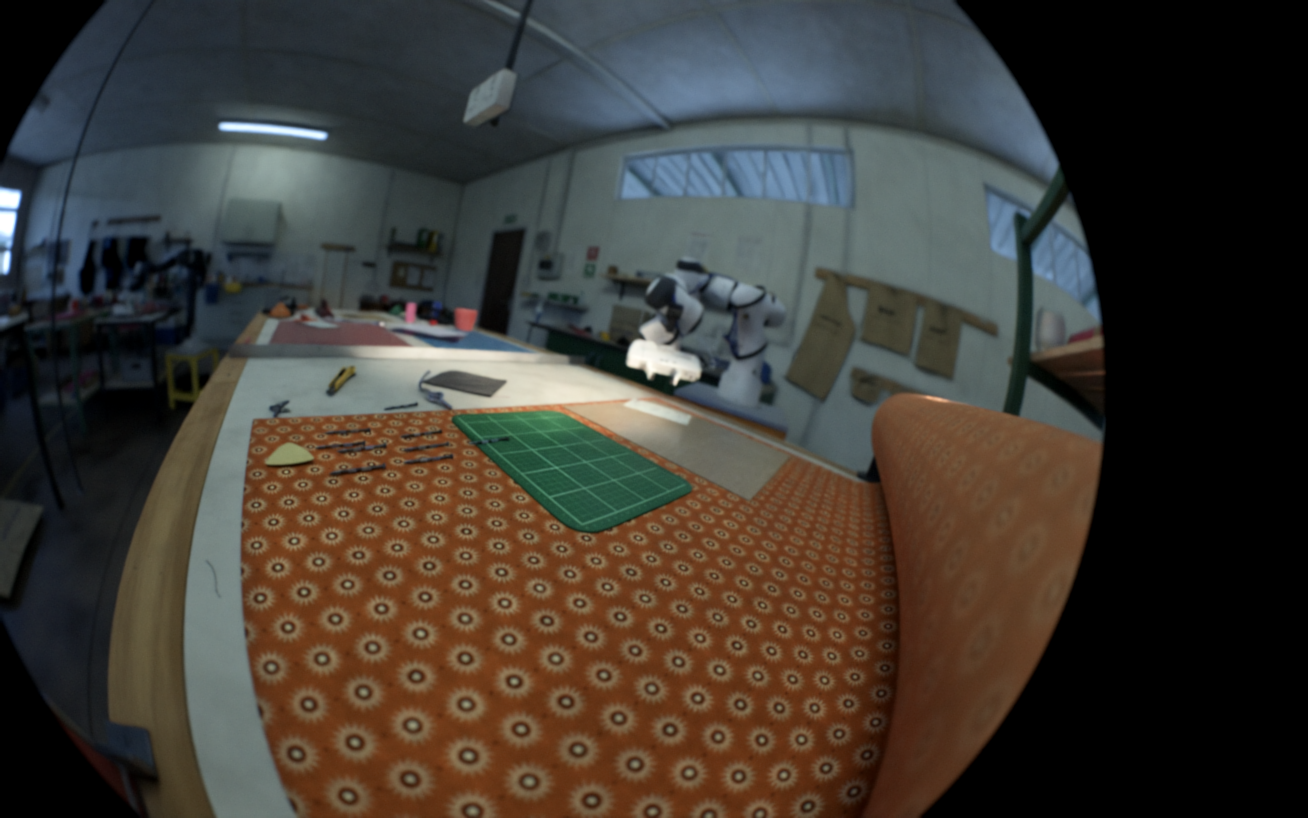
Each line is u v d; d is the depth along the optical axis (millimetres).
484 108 698
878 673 105
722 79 1567
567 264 3622
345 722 99
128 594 90
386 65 1967
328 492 274
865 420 1550
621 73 1878
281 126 2808
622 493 374
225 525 191
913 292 1215
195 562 146
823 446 1782
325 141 3552
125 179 1948
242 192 3388
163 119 1644
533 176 4021
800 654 156
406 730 106
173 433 1558
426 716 116
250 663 106
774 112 1663
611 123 2712
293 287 3930
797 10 647
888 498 225
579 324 3521
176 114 1694
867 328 1502
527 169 4113
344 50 1651
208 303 3167
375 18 1325
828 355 1732
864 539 297
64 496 572
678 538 304
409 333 1240
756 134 1901
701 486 424
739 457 552
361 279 5015
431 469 357
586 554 268
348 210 4507
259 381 487
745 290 949
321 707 102
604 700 139
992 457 56
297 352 671
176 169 2533
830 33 661
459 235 5568
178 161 2501
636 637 186
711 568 261
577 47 1664
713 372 1941
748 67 1320
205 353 1933
